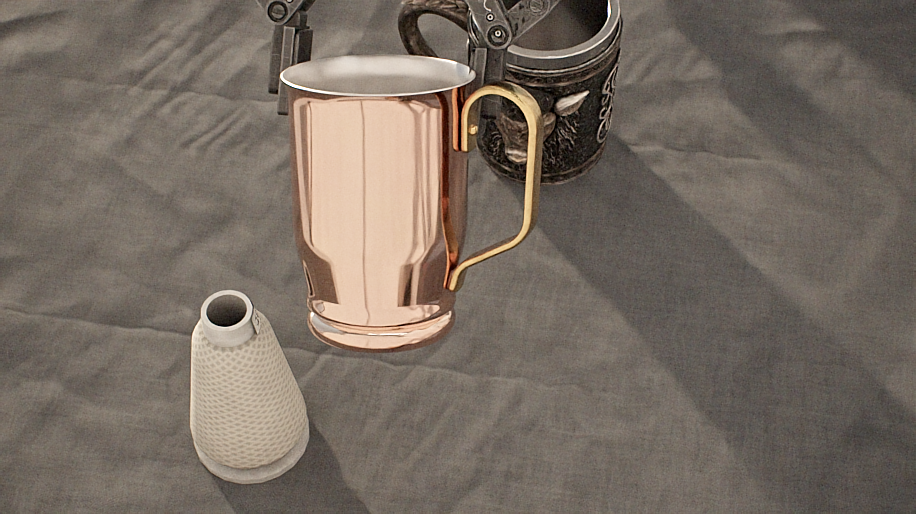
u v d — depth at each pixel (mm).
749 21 1064
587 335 904
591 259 939
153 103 1024
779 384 882
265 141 1002
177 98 1026
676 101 1019
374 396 880
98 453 860
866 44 1049
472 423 869
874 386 880
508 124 921
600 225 955
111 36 1064
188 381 888
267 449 828
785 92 1022
